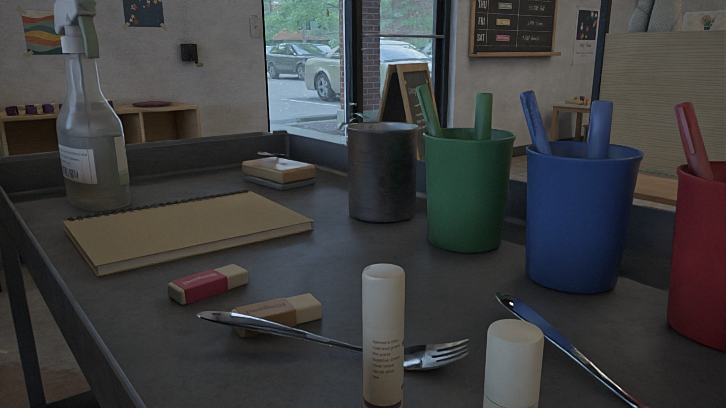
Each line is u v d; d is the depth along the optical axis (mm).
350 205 619
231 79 3525
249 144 916
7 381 1756
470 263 486
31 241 413
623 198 401
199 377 317
